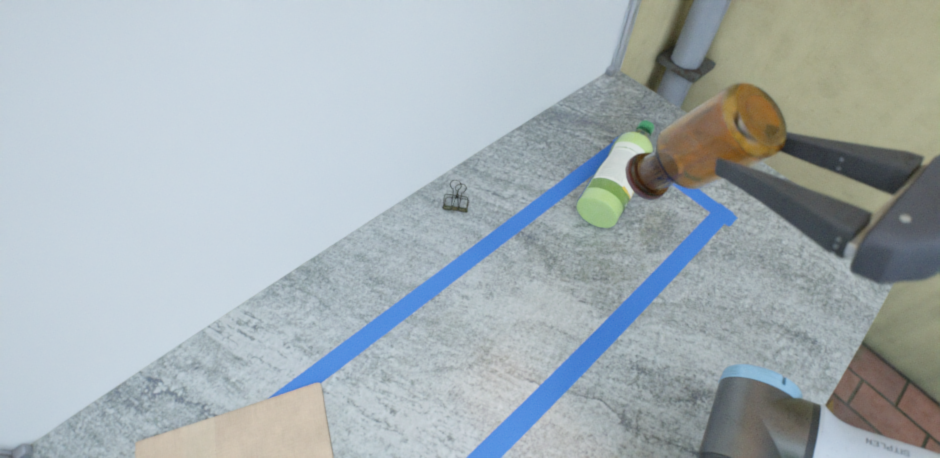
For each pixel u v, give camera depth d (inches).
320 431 23.45
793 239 31.44
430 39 24.46
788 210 11.92
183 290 23.68
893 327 52.13
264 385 24.93
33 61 12.83
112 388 24.36
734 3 46.83
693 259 30.35
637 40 46.35
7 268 16.08
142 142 17.13
